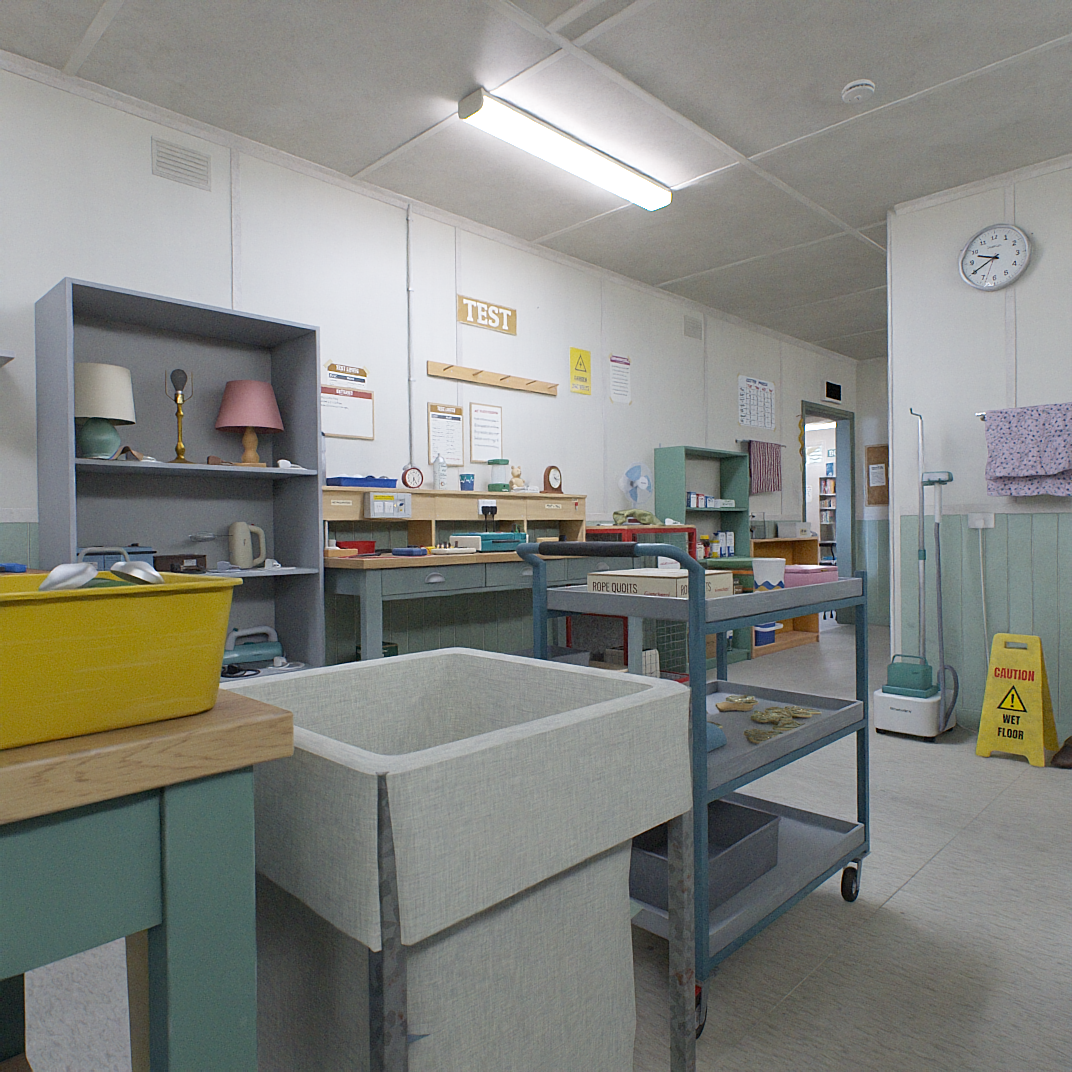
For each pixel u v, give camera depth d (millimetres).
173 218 3023
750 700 2185
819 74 2788
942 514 3834
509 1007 817
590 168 3335
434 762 694
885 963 1757
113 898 558
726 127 3151
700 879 1483
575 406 4717
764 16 2466
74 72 2708
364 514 3398
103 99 2834
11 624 525
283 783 766
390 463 3747
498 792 745
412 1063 748
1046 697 3323
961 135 3239
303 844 734
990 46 2636
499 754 749
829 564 9321
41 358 2629
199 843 594
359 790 672
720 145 3283
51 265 2725
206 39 2547
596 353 4862
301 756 744
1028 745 3193
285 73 2742
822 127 3160
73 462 2422
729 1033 1521
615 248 4504
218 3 2374
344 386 3564
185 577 714
